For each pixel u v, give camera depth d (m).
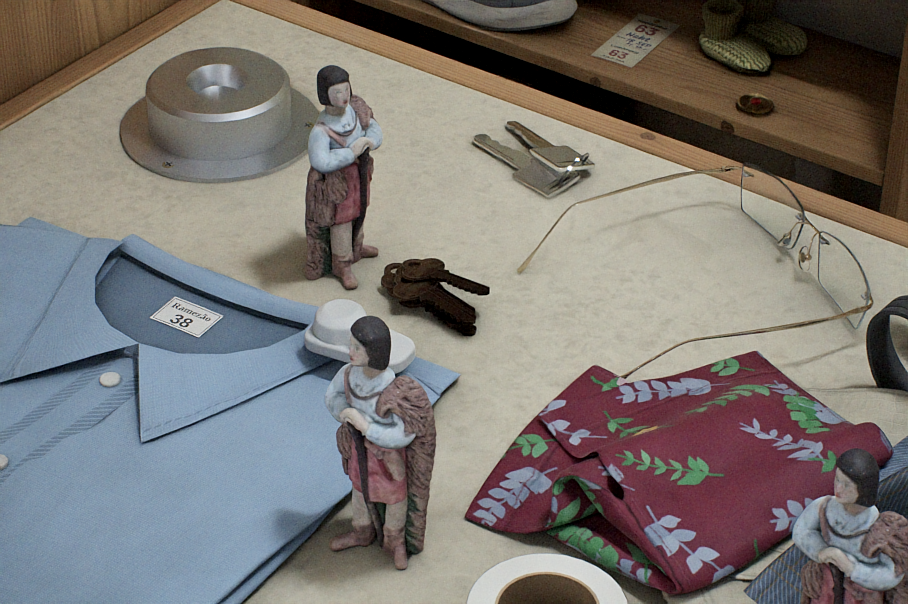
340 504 0.978
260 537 0.940
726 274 1.124
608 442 1.003
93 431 1.000
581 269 1.127
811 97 2.285
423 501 0.932
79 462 0.978
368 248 1.131
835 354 1.070
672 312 1.097
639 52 2.357
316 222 1.098
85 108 1.253
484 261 1.132
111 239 1.117
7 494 0.958
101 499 0.957
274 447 0.998
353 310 1.031
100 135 1.229
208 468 0.984
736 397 1.010
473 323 1.072
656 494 0.952
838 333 1.084
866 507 0.834
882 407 1.015
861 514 0.834
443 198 1.180
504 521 0.966
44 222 1.147
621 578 0.941
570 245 1.144
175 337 1.060
